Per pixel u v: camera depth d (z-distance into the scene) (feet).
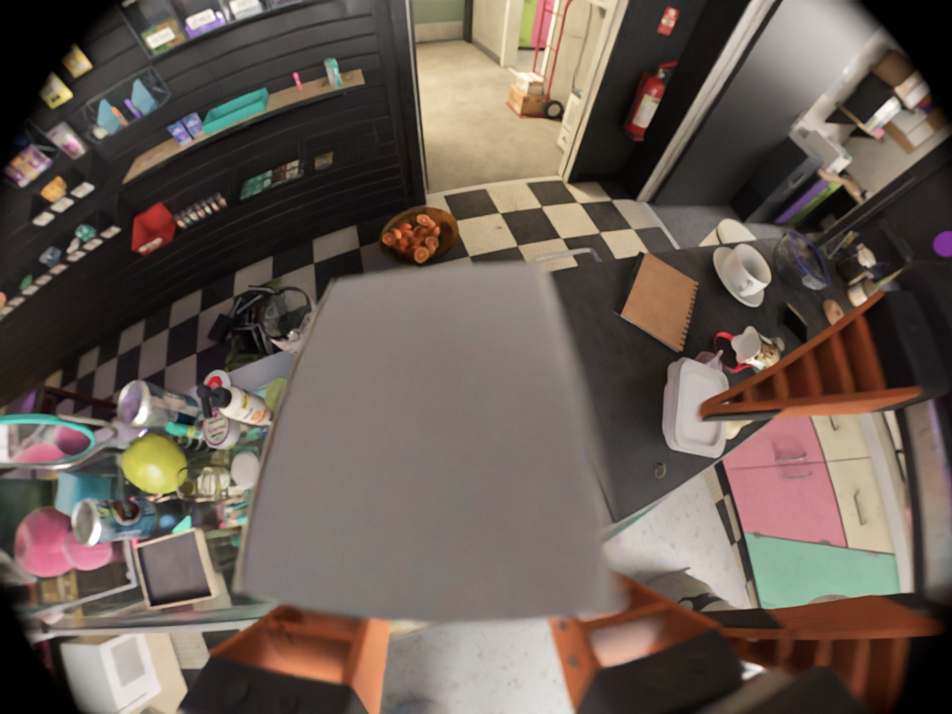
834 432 2.164
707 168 5.183
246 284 4.881
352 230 5.373
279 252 5.125
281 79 2.383
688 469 1.287
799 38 2.039
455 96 7.484
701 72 3.104
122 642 1.806
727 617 0.166
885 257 1.926
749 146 4.512
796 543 2.716
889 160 4.034
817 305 1.784
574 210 5.913
